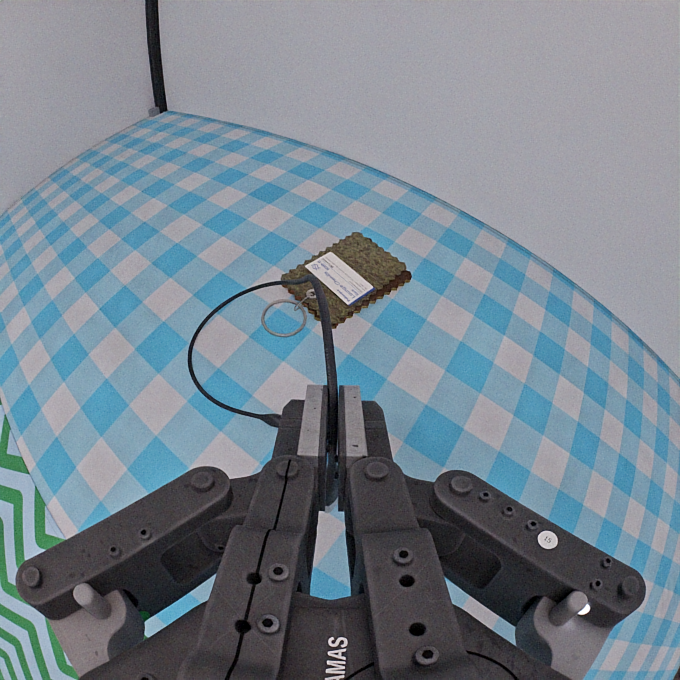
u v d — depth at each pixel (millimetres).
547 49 171
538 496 204
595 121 196
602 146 209
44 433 188
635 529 180
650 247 234
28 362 216
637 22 76
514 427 234
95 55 304
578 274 328
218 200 346
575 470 215
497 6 163
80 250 293
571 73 175
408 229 344
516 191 315
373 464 71
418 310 285
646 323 289
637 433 235
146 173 379
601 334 300
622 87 147
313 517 73
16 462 166
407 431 227
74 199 348
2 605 87
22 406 194
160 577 50
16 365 212
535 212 317
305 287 277
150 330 249
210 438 211
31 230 312
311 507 65
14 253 287
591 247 293
